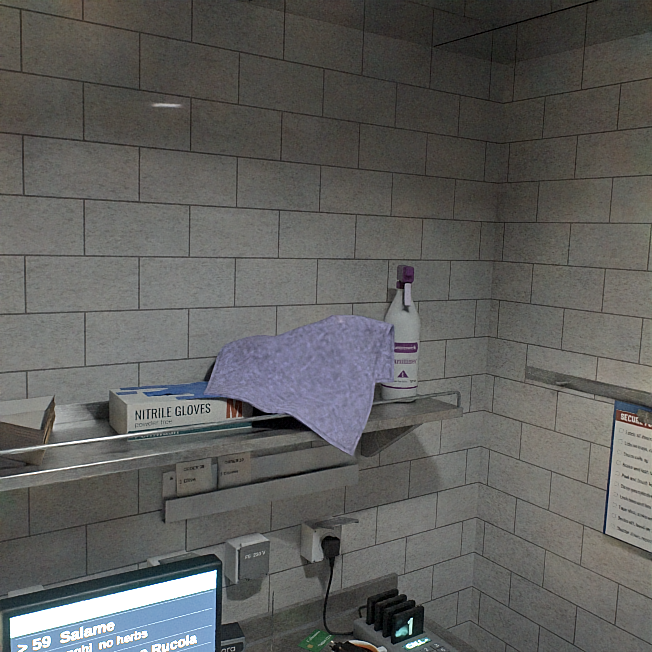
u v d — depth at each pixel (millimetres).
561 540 1797
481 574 2031
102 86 1305
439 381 1887
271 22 1482
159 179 1387
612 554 1678
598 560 1711
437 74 1754
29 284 1276
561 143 1748
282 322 1587
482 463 2010
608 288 1658
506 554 1950
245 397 1316
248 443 1272
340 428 1372
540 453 1840
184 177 1416
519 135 1854
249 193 1502
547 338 1807
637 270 1596
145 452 1180
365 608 1805
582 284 1716
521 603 1913
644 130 1569
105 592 1132
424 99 1740
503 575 1962
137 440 1243
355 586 1794
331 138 1601
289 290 1587
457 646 1650
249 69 1467
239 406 1334
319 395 1394
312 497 1695
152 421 1251
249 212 1507
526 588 1897
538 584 1863
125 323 1384
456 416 1566
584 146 1695
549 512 1824
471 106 1831
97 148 1314
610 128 1637
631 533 1604
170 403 1264
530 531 1878
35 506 1330
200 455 1221
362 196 1670
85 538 1392
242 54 1454
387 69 1666
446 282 1857
